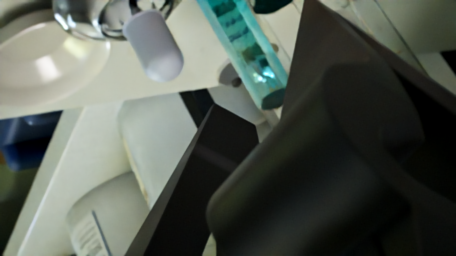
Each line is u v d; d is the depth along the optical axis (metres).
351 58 0.091
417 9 0.773
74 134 1.022
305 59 0.111
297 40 0.124
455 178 0.106
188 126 0.943
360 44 0.091
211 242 1.025
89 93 0.625
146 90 0.662
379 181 0.065
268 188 0.072
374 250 0.066
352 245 0.069
